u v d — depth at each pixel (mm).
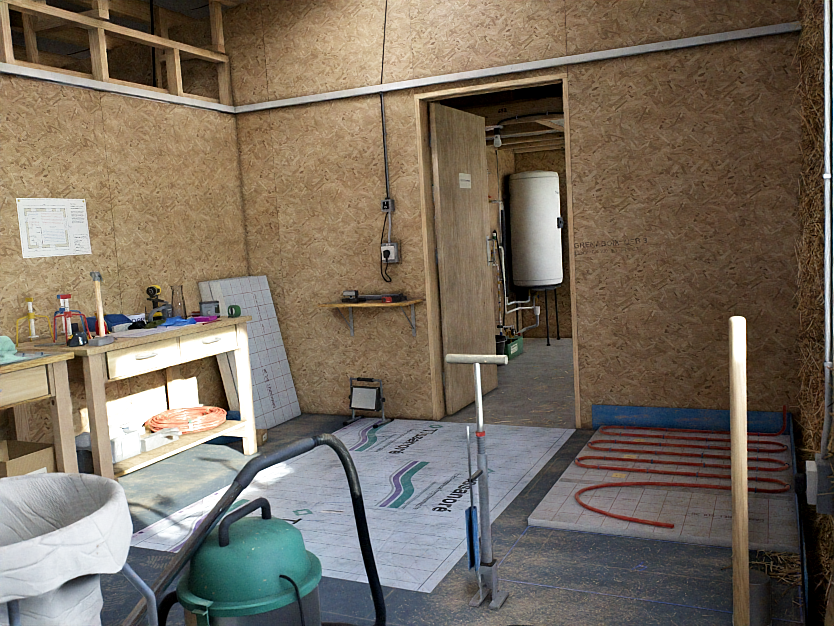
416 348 4947
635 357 4373
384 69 4799
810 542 2799
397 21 4724
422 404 4979
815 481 1861
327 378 5260
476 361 2433
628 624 2330
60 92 4001
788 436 4048
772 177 3968
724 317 4148
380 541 3067
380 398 4915
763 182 3988
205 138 5024
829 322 1837
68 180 4041
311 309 5245
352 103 4921
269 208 5286
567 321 8101
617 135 4264
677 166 4153
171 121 4740
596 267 4402
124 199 4390
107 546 1231
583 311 4465
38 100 3880
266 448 4536
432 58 4659
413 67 4717
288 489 3765
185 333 3910
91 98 4183
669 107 4133
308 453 4377
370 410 4902
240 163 5340
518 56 4439
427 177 4834
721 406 4211
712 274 4147
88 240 4152
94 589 1293
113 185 4317
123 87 4352
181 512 3539
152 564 2980
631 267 4320
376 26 4786
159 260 4636
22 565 1112
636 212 4272
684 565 2698
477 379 2444
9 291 3722
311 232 5169
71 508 1441
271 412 5041
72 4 4999
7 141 3720
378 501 3526
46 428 3904
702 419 4252
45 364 3211
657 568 2687
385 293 4992
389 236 4884
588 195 4371
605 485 3445
